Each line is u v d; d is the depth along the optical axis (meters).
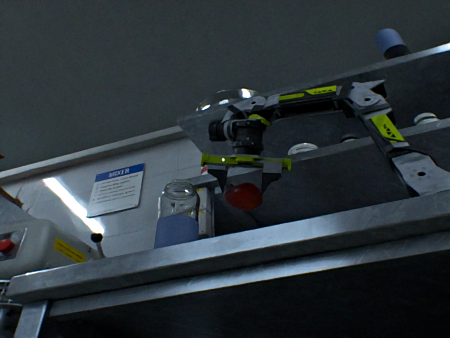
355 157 1.174
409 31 3.017
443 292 0.706
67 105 3.388
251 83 3.346
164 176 1.845
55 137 3.734
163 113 3.574
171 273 0.635
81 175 2.045
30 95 3.255
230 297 0.702
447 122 1.106
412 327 0.819
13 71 3.030
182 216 0.831
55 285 0.663
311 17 2.838
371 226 0.559
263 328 0.805
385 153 0.865
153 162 1.938
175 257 0.627
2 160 3.969
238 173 1.220
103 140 3.831
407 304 0.739
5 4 2.563
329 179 1.243
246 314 0.755
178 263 0.618
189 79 3.249
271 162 1.048
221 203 1.318
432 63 1.340
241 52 3.056
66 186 2.022
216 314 0.752
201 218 1.161
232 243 0.611
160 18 2.744
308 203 1.328
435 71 1.363
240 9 2.736
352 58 3.201
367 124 0.912
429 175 0.780
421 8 2.850
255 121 1.069
